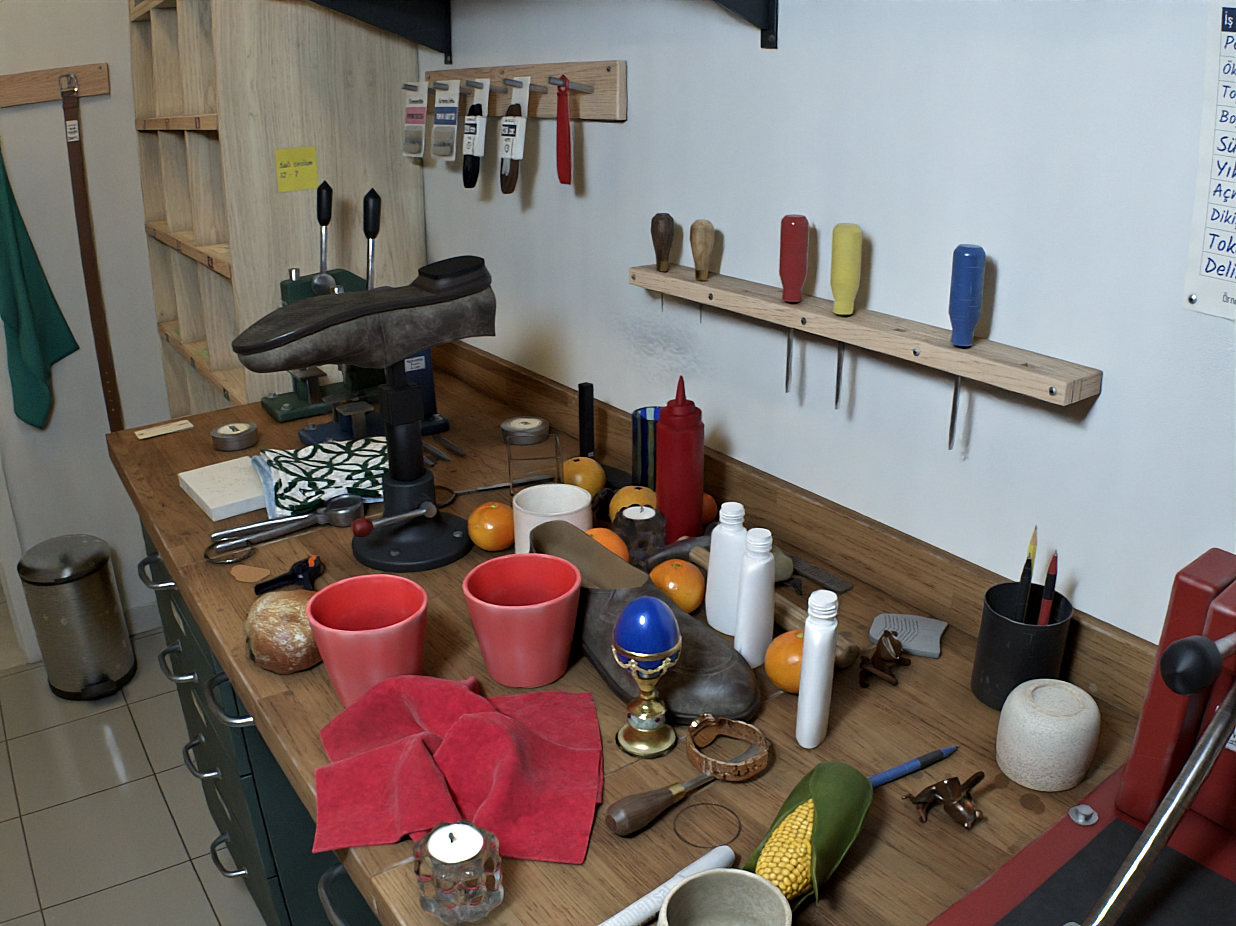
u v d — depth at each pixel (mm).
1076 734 738
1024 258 873
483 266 1119
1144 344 793
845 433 1110
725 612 995
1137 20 722
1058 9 778
